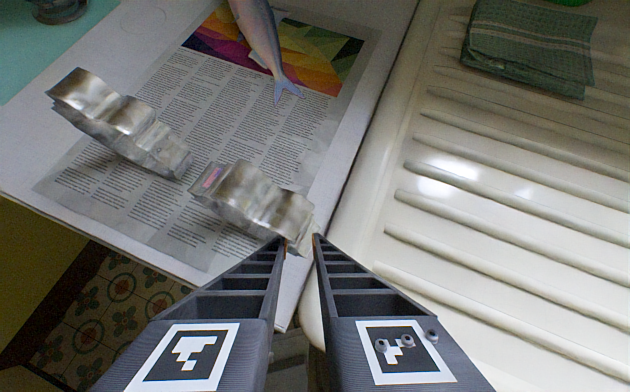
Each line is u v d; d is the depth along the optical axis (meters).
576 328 0.183
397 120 0.240
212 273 0.193
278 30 0.309
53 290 0.857
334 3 0.335
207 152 0.237
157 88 0.267
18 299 0.762
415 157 0.239
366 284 0.092
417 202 0.215
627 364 0.174
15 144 0.237
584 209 0.221
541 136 0.252
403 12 0.330
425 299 0.189
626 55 0.304
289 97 0.266
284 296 0.188
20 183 0.221
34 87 0.266
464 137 0.250
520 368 0.172
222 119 0.252
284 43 0.300
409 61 0.273
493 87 0.275
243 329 0.060
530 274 0.198
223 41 0.299
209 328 0.060
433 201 0.215
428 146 0.245
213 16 0.318
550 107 0.268
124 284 0.976
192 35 0.303
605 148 0.248
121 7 0.323
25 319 0.804
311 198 0.220
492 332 0.181
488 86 0.276
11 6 0.318
